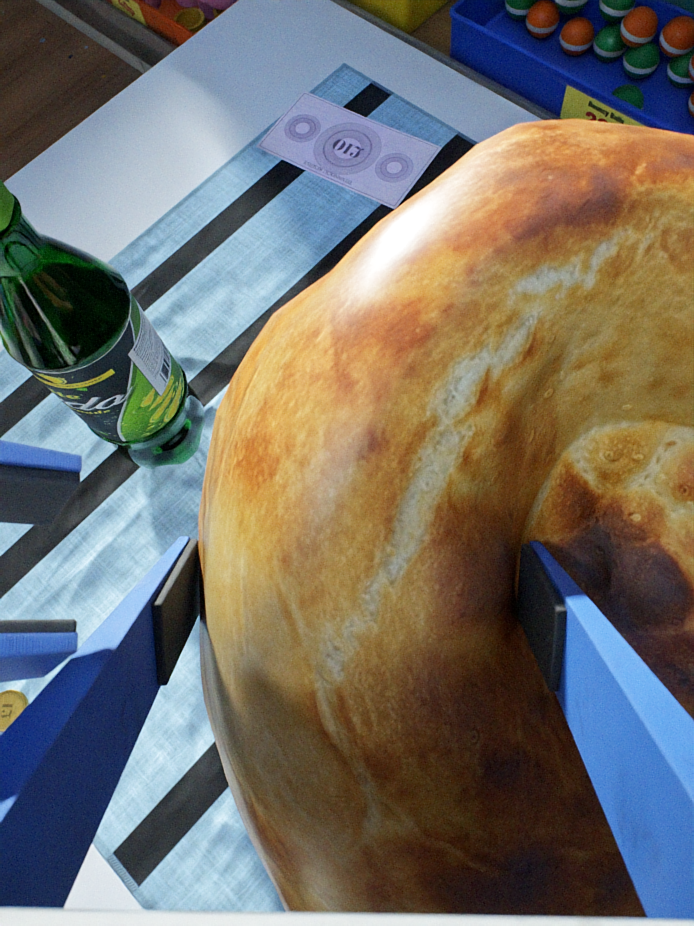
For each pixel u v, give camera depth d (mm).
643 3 633
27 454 99
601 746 115
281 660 141
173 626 145
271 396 144
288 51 601
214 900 364
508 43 618
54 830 93
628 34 616
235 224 533
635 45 623
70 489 103
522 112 552
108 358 326
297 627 140
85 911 50
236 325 498
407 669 142
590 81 657
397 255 143
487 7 679
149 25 1075
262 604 141
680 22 599
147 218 544
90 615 427
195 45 614
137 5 1054
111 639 119
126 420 374
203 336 497
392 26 697
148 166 565
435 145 543
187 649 415
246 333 495
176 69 605
